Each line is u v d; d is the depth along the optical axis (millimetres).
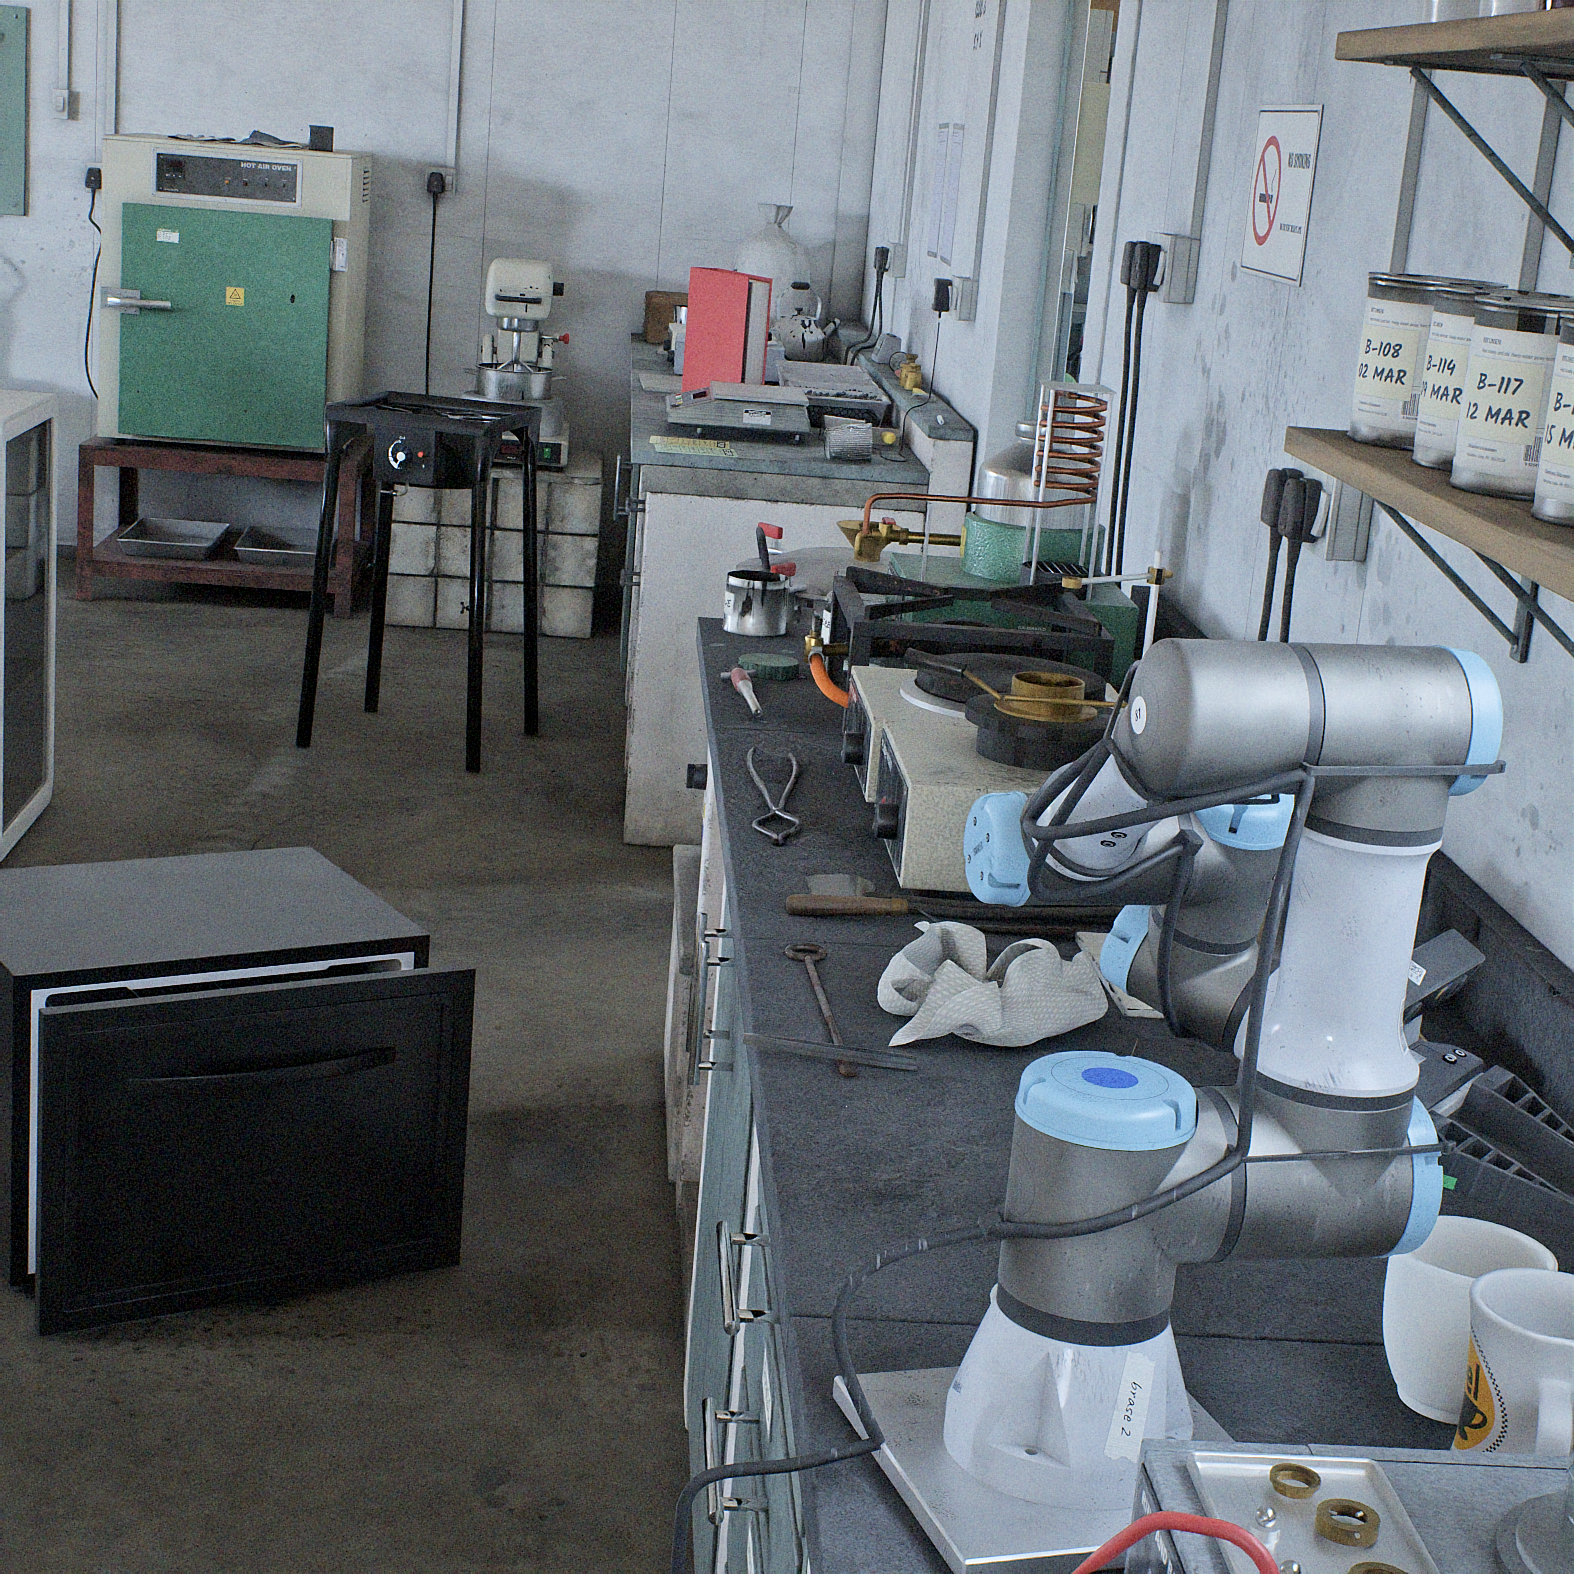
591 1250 3604
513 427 6107
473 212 8121
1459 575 2334
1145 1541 1186
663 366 7213
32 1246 3326
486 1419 3120
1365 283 2688
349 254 7523
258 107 8006
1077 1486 1296
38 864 5121
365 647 7355
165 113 7994
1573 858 2022
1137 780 1267
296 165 7430
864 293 8169
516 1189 3785
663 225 8164
